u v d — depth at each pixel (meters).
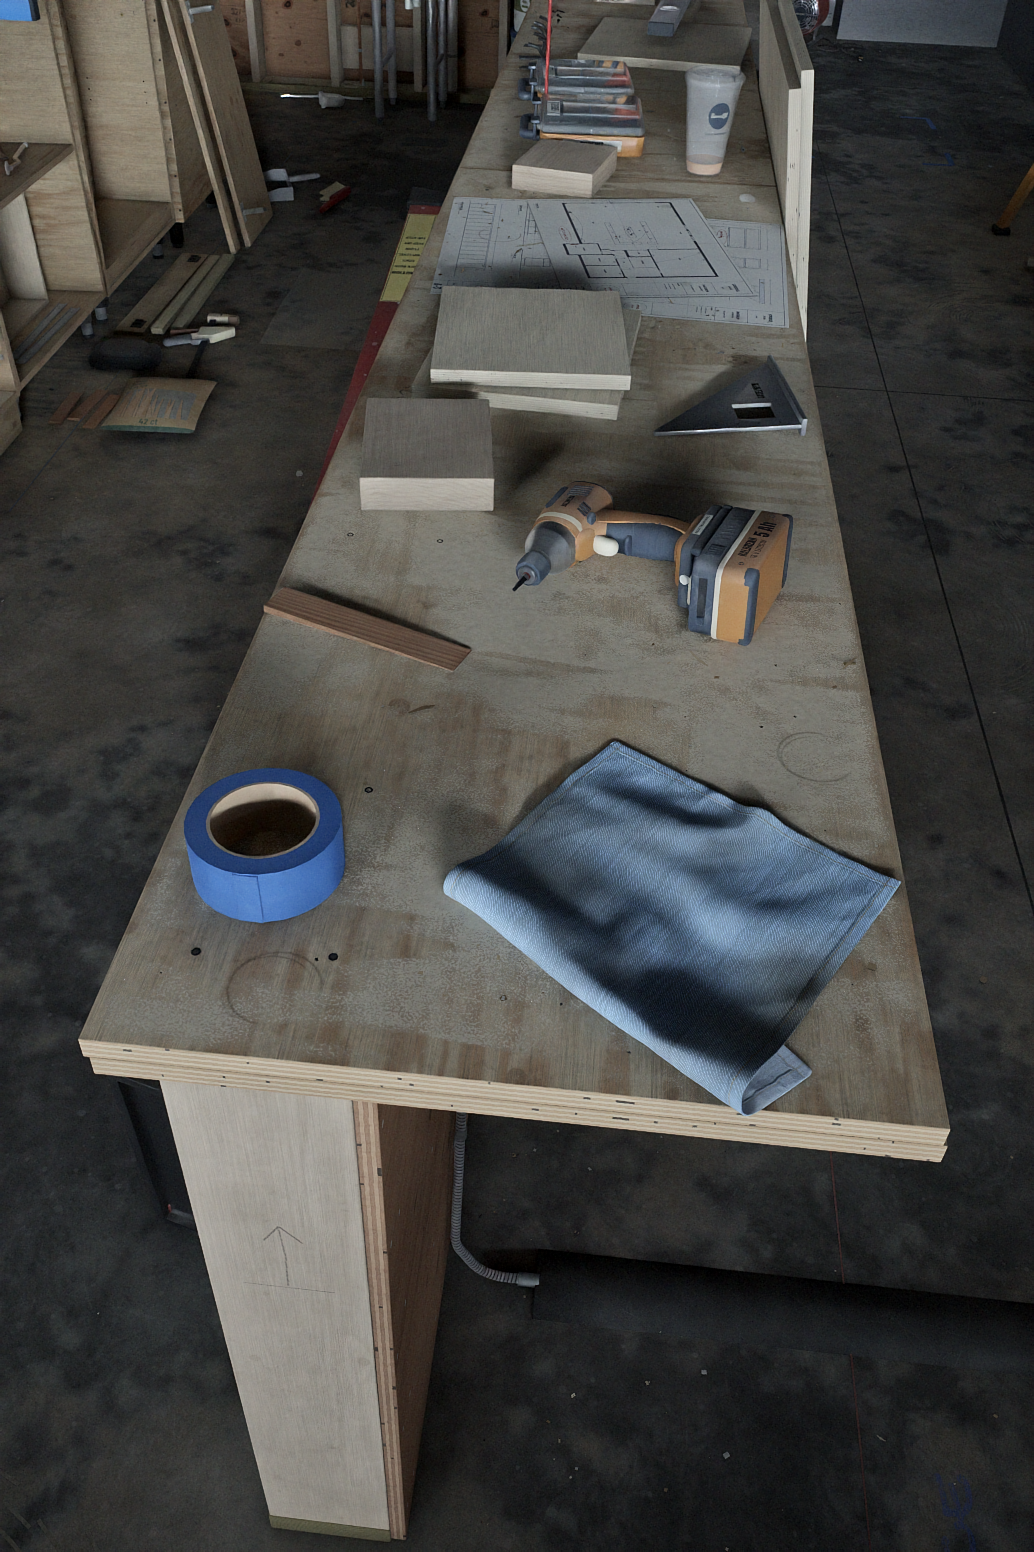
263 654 1.148
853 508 3.294
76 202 3.752
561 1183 1.817
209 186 4.709
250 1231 1.028
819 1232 1.770
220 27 4.412
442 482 1.326
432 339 1.683
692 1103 0.804
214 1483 1.508
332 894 0.929
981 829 2.395
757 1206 1.798
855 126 6.028
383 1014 0.849
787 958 0.892
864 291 4.440
